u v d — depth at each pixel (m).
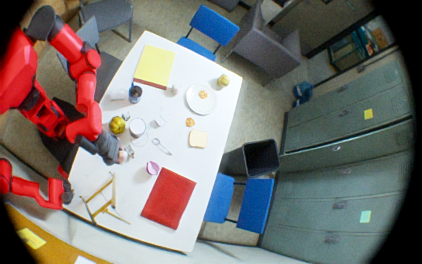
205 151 1.181
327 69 3.606
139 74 1.121
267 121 2.415
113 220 0.878
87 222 0.849
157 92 1.149
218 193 1.450
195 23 1.520
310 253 1.243
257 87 2.488
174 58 1.250
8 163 0.407
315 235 1.311
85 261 0.407
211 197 1.421
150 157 1.046
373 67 1.628
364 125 1.277
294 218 1.649
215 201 1.425
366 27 5.128
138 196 0.968
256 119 2.348
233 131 2.176
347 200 1.184
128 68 1.108
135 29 2.000
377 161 1.034
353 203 1.112
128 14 1.495
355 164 1.254
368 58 1.715
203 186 1.123
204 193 1.115
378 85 1.184
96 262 0.446
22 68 0.352
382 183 0.913
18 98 0.440
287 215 1.756
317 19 2.362
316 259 1.146
